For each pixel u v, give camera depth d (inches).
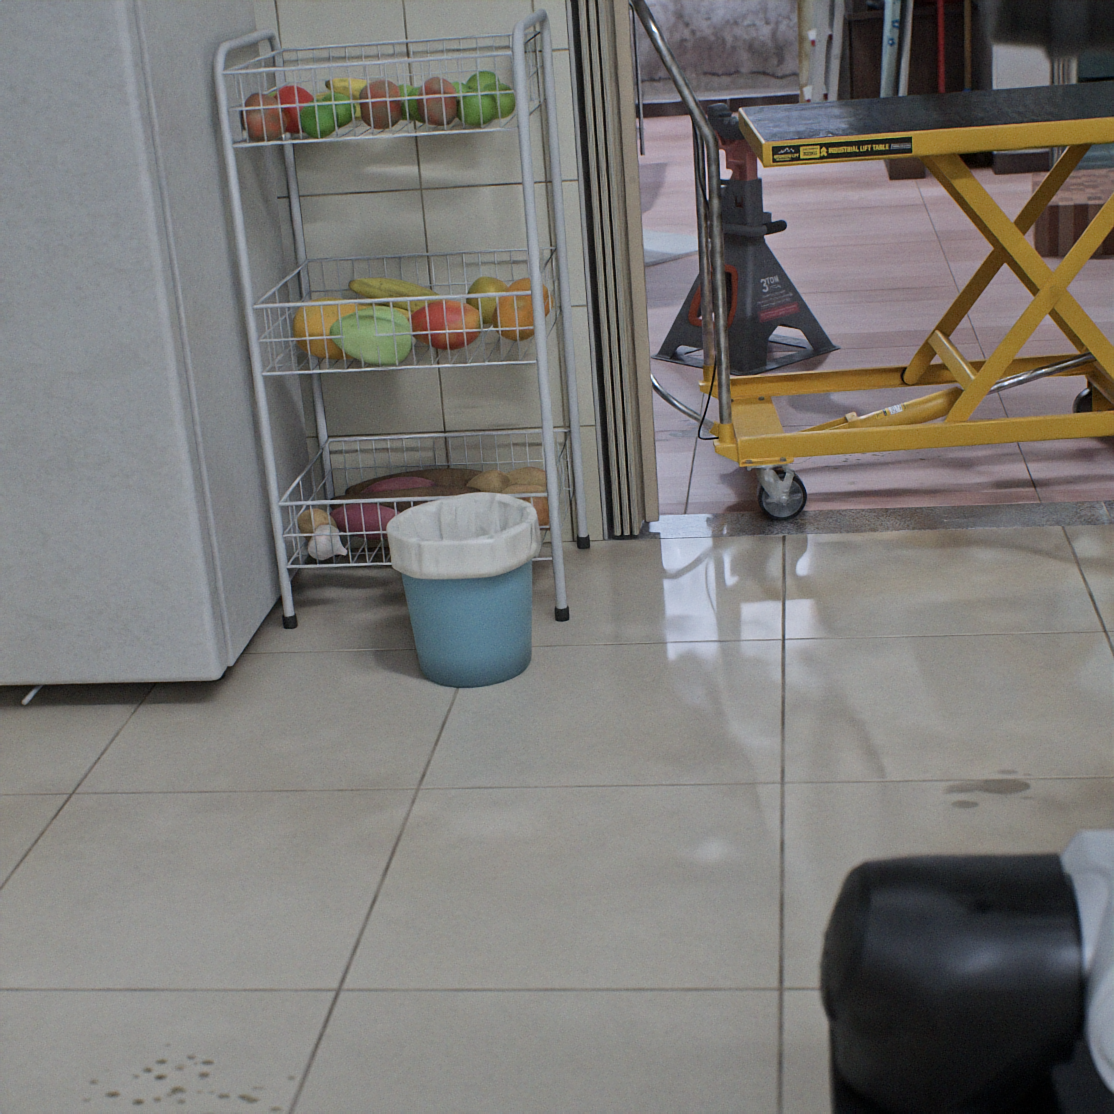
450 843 87.74
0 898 85.90
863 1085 55.05
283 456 117.52
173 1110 69.87
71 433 99.55
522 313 111.16
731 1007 73.52
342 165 118.78
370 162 118.53
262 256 114.26
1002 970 52.43
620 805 90.04
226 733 101.09
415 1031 73.57
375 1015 74.81
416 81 116.49
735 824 87.43
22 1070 72.98
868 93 266.20
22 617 103.59
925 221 222.62
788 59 325.50
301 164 119.04
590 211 121.16
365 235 120.15
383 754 97.22
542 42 113.64
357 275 121.10
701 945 77.89
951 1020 52.80
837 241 215.11
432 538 106.95
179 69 99.84
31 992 78.23
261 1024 74.80
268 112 104.64
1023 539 119.86
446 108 104.65
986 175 249.85
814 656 104.95
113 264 96.13
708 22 324.86
